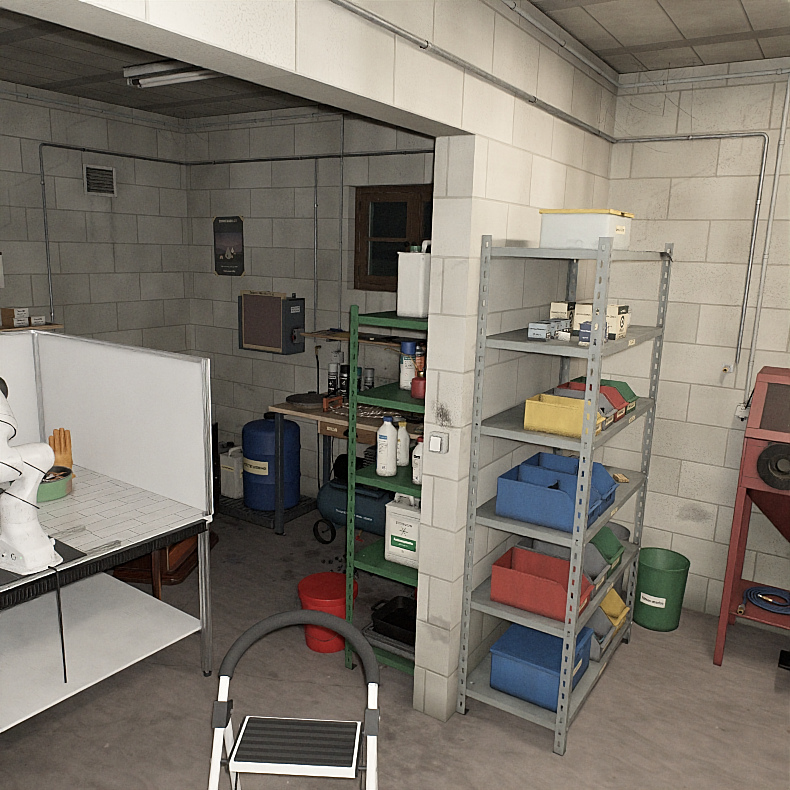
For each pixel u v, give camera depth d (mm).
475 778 2481
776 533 3429
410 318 2725
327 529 4399
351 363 2824
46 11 1181
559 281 3168
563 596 2557
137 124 4810
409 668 2920
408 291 2730
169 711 2786
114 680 2971
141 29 1267
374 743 1886
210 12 1341
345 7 1635
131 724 2705
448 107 2135
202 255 5252
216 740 1894
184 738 2637
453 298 2445
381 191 4408
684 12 2568
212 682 2978
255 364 5138
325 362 4780
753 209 3260
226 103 4505
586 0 2476
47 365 3471
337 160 4463
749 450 2989
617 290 3653
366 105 1890
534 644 2801
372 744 1883
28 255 4299
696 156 3352
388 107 1908
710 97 3281
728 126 3260
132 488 3154
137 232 4929
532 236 2831
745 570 3534
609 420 2591
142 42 1350
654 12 2578
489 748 2633
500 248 2415
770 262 3257
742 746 2684
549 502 2525
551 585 2575
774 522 3081
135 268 4955
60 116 4348
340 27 1664
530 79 2607
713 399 3486
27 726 2677
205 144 5054
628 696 2967
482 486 2752
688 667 3189
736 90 3220
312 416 4134
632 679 3086
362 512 4216
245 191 4921
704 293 3430
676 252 3469
